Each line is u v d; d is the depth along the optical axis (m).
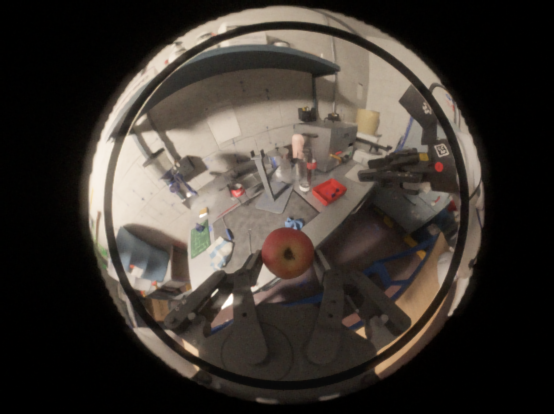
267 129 0.531
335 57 0.267
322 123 0.439
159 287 0.255
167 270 0.362
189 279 0.480
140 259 0.193
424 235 0.600
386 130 0.831
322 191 0.440
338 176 0.502
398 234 0.942
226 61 0.114
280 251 0.086
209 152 0.420
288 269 0.080
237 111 0.370
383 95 0.537
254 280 0.075
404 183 0.072
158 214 0.361
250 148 0.552
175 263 0.611
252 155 0.274
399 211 0.836
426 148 0.442
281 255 0.086
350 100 0.665
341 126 0.372
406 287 0.157
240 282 0.056
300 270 0.081
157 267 0.298
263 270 0.269
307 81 0.400
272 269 0.082
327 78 0.418
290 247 0.089
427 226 0.561
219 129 0.378
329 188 0.447
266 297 0.813
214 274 0.059
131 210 0.197
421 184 0.493
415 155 0.065
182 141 0.295
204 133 0.346
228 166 0.539
